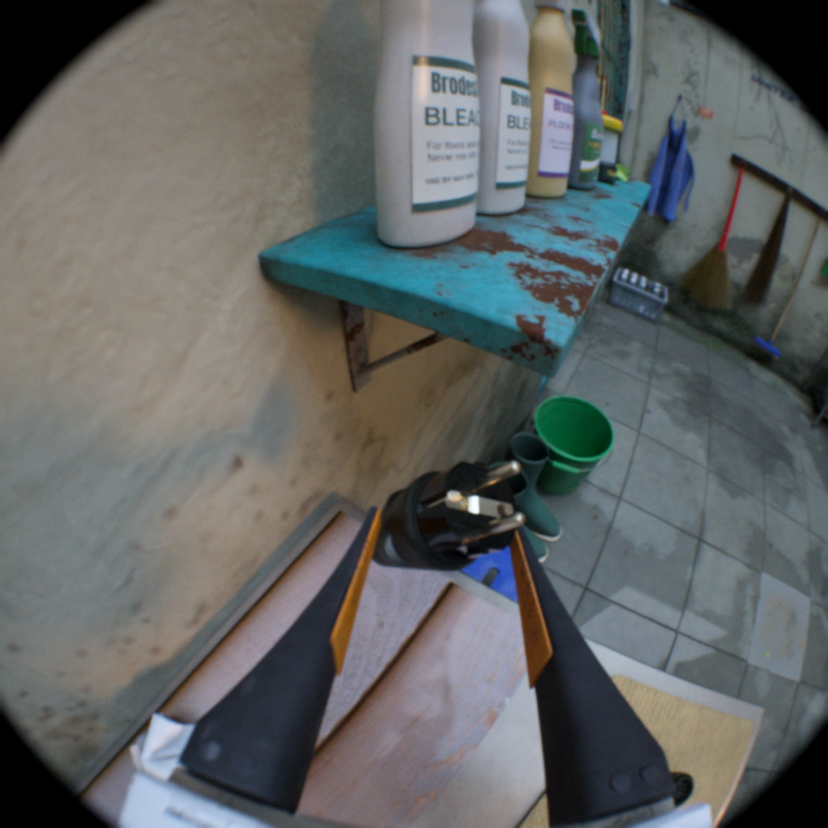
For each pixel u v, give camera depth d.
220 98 0.125
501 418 1.050
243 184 0.176
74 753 0.140
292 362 0.292
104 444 0.169
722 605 0.904
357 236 0.219
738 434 1.447
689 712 0.214
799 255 1.242
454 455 0.805
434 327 0.171
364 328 0.344
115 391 0.166
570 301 0.160
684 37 0.769
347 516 0.396
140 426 0.190
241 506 0.306
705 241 1.727
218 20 0.083
